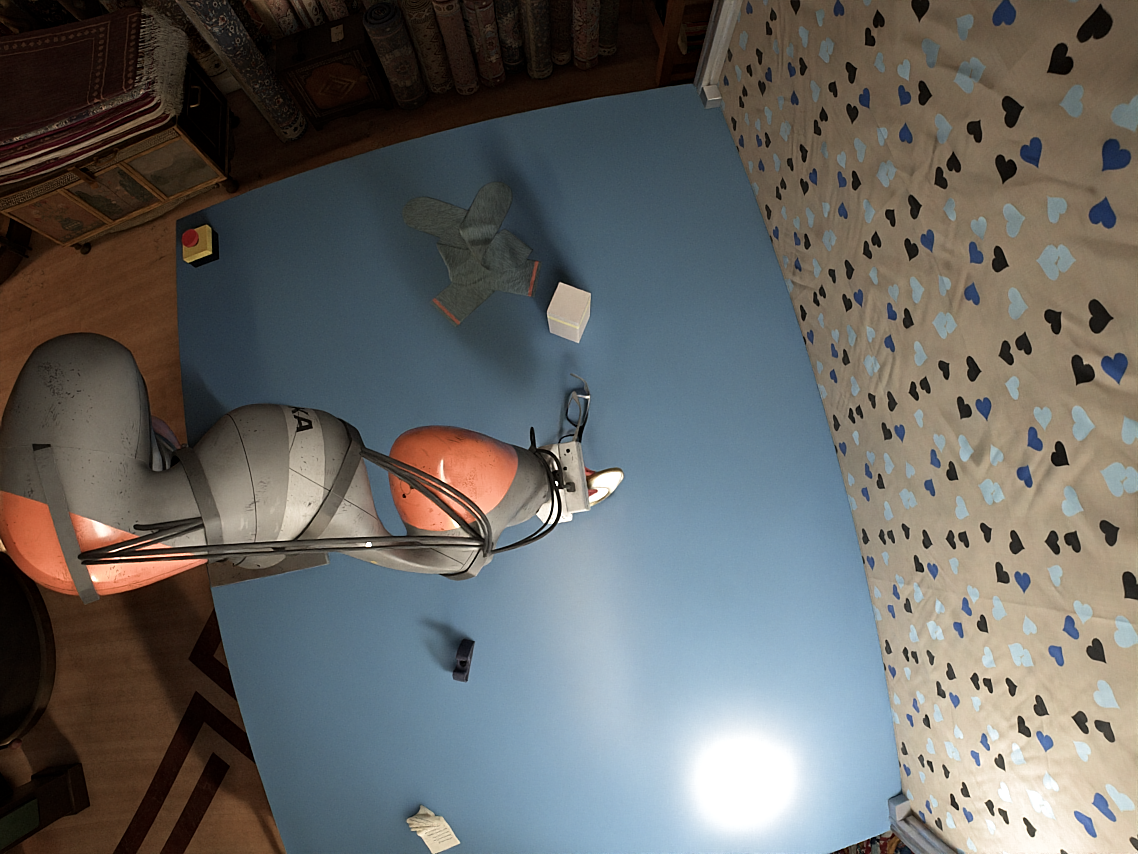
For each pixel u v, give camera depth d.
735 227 1.211
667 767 1.071
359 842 1.047
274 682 1.093
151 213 2.056
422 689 1.093
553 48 2.109
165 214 2.134
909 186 0.700
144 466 0.438
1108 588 0.492
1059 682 0.579
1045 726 0.608
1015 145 0.492
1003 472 0.652
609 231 1.210
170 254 2.108
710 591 1.116
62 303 2.090
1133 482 0.446
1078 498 0.524
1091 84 0.390
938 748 0.896
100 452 0.389
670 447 1.152
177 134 1.695
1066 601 0.559
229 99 2.206
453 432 0.634
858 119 0.761
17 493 0.348
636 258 1.202
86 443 0.379
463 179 1.229
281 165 2.151
